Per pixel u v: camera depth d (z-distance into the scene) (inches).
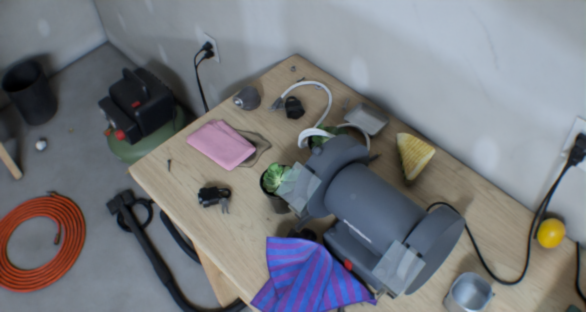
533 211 48.14
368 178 42.24
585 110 37.20
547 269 44.40
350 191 41.86
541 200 46.47
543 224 44.60
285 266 46.07
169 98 89.00
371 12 49.40
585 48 34.19
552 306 42.25
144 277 83.99
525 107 41.82
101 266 85.56
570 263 44.52
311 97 58.78
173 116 91.58
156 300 81.42
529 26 36.90
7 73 102.23
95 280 84.00
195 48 85.66
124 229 89.09
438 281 44.63
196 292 81.98
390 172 51.96
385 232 40.02
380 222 40.29
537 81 39.31
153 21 92.81
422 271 39.59
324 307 43.55
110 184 95.96
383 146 53.99
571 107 38.11
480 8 39.45
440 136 52.59
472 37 41.87
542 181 45.04
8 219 92.12
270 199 48.04
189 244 87.35
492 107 44.77
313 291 44.05
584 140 37.93
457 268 45.24
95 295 82.32
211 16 74.66
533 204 47.61
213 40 78.34
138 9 95.06
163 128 92.23
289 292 43.90
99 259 86.40
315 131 49.23
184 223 49.81
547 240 44.12
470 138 49.31
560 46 35.78
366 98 58.44
